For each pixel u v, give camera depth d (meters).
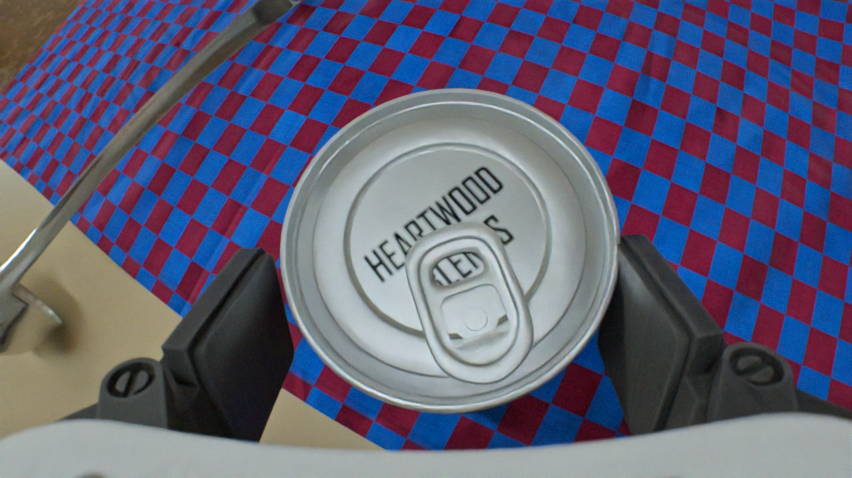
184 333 0.071
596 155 0.228
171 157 0.268
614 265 0.093
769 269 0.192
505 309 0.094
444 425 0.192
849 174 0.201
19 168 0.298
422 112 0.116
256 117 0.268
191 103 0.282
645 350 0.078
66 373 0.225
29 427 0.215
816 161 0.207
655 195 0.215
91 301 0.241
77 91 0.318
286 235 0.106
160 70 0.303
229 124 0.269
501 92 0.249
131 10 0.347
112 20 0.349
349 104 0.260
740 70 0.235
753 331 0.183
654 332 0.074
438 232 0.102
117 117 0.293
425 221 0.105
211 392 0.072
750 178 0.210
